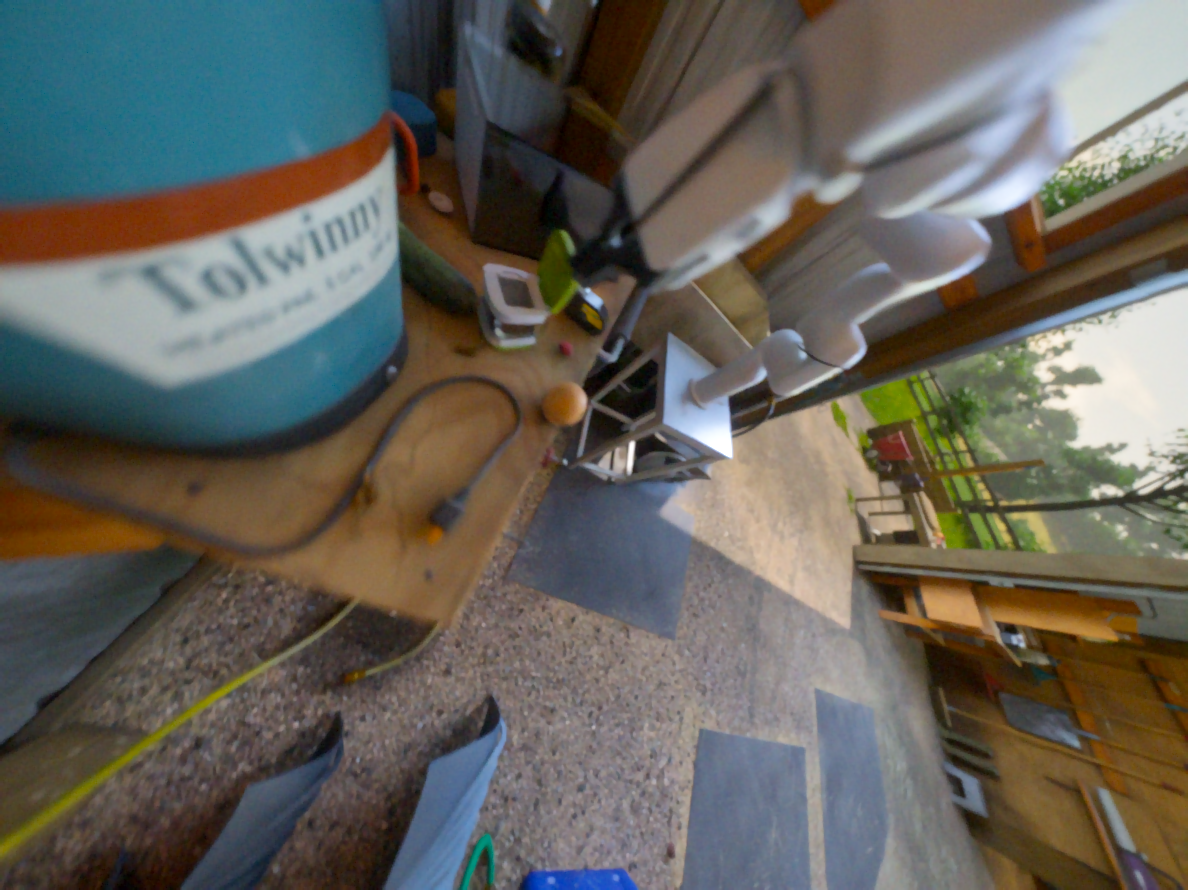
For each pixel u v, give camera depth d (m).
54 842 0.469
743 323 1.256
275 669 0.672
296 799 0.528
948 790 2.713
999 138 0.151
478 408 0.333
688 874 1.065
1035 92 0.125
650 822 1.050
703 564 1.659
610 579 1.279
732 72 0.802
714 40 0.764
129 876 0.495
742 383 0.730
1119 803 2.247
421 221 0.366
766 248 1.097
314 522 0.225
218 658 0.630
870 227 0.393
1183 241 0.669
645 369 1.575
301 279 0.123
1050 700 2.686
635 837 1.005
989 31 0.106
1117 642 2.602
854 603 2.729
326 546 0.224
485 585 0.994
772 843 1.328
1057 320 0.834
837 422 4.424
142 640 0.565
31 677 0.436
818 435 3.657
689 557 1.612
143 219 0.072
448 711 0.831
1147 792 2.188
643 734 1.143
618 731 1.091
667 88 0.879
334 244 0.126
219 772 0.584
